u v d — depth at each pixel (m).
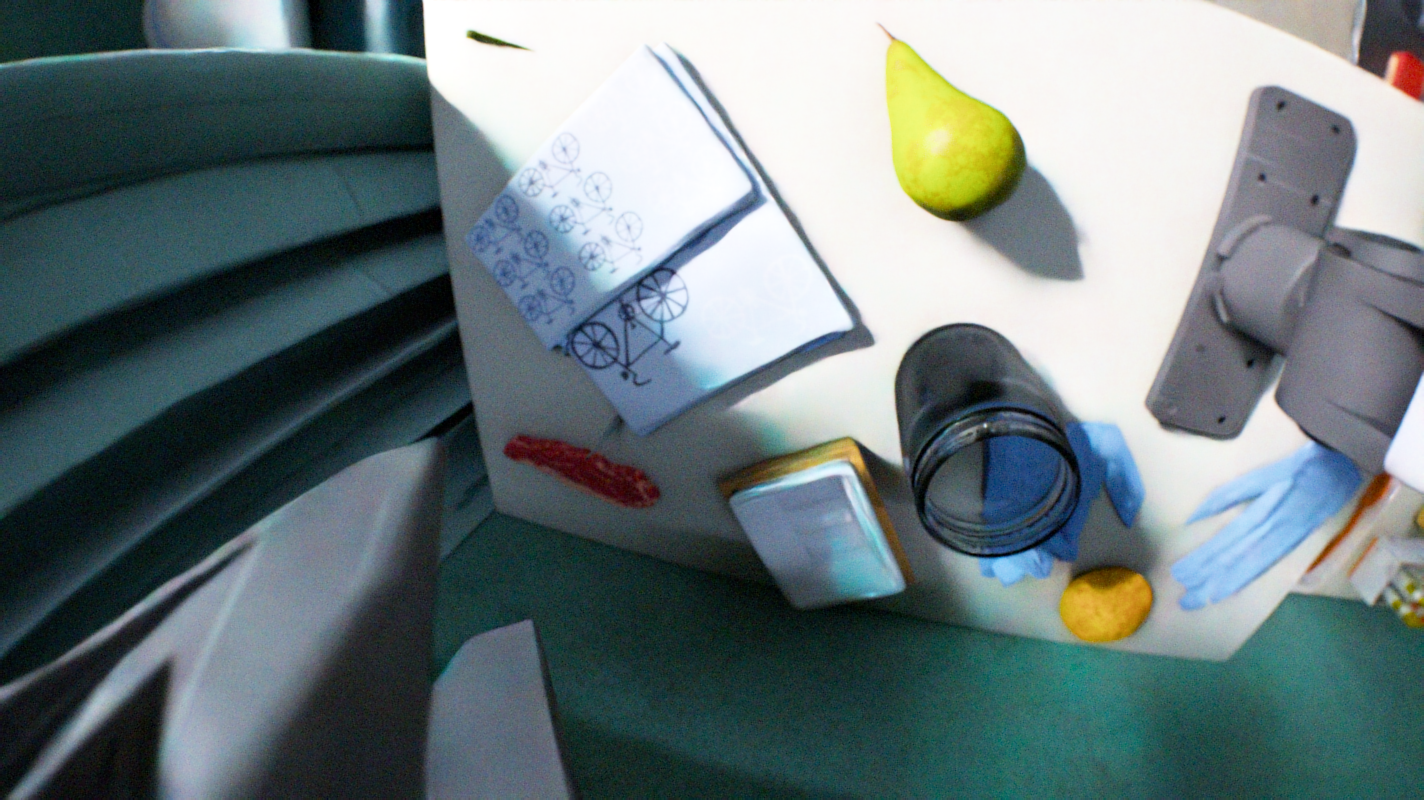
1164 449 0.263
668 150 0.261
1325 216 0.162
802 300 0.285
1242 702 0.284
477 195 0.324
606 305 0.330
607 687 0.338
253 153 0.226
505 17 0.258
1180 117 0.182
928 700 0.330
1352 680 0.266
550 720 0.064
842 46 0.223
